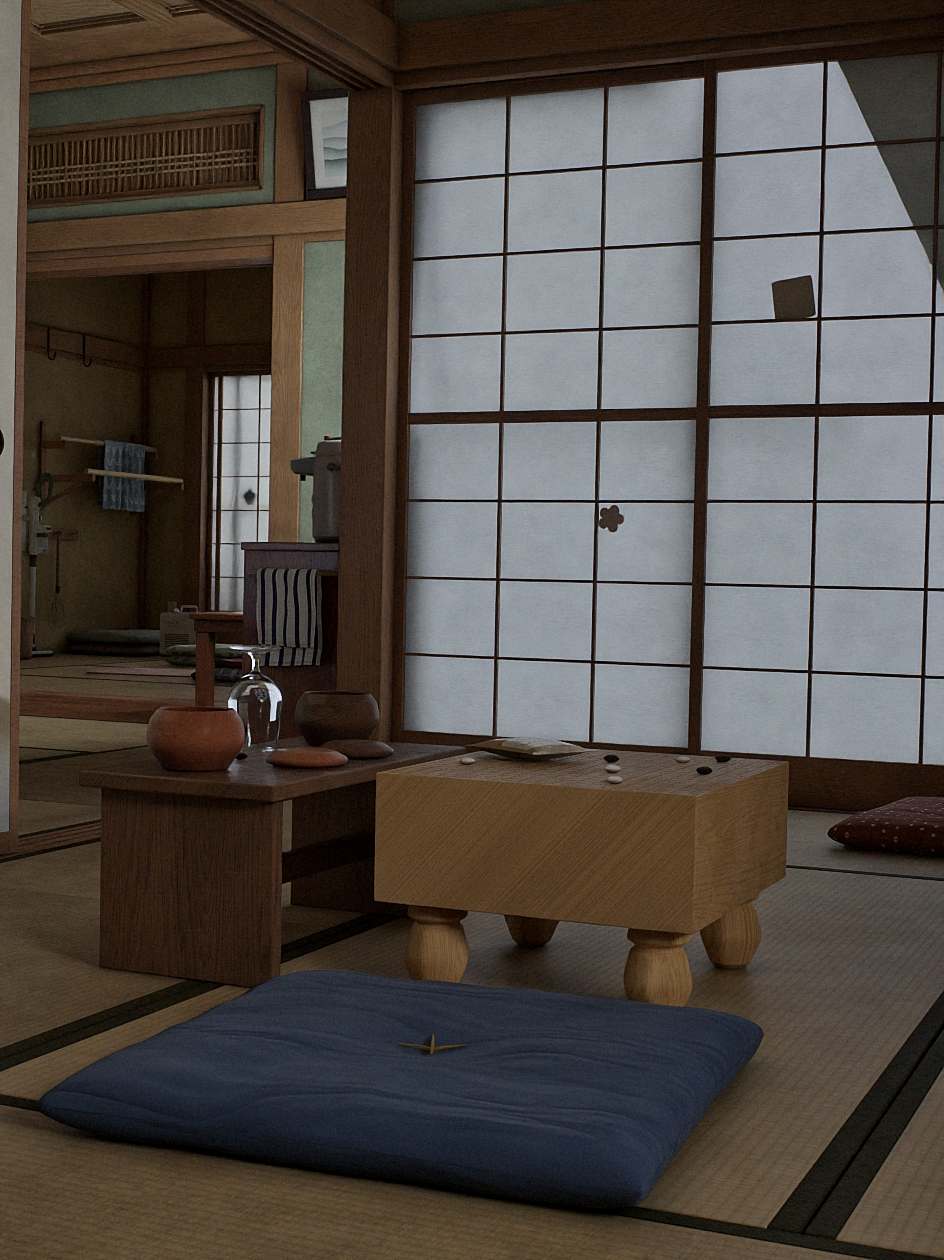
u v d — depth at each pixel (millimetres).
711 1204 1565
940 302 4194
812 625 4324
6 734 3359
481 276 4718
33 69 7478
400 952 2584
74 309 11095
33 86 7497
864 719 4291
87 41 7078
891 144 4230
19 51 3322
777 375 4360
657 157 4510
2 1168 1616
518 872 2225
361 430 4779
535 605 4675
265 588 5024
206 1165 1639
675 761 2524
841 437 4299
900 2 4135
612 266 4566
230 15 4165
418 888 2283
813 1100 1887
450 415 4749
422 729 4820
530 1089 1686
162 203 7266
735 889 2307
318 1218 1511
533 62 4544
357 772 2500
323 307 6967
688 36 4349
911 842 3592
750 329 4386
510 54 4544
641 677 4559
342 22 4387
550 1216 1528
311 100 6853
